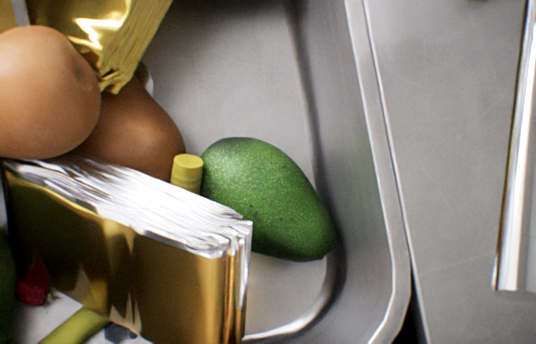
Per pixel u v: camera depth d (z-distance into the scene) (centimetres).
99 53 55.2
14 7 55.7
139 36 56.4
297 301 61.9
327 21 54.2
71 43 56.7
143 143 56.7
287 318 61.8
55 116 50.8
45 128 50.9
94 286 57.1
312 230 57.9
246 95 63.5
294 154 63.0
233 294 53.8
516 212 31.1
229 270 52.8
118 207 52.8
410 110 48.4
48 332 61.8
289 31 63.9
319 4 55.7
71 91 51.3
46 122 50.7
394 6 49.1
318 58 58.6
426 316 47.2
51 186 54.1
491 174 48.0
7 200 57.1
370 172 49.4
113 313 57.6
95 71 55.9
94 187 54.0
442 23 48.9
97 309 58.3
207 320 53.9
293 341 59.7
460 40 48.8
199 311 53.7
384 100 48.5
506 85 48.5
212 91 63.5
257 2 64.2
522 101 32.2
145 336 57.1
